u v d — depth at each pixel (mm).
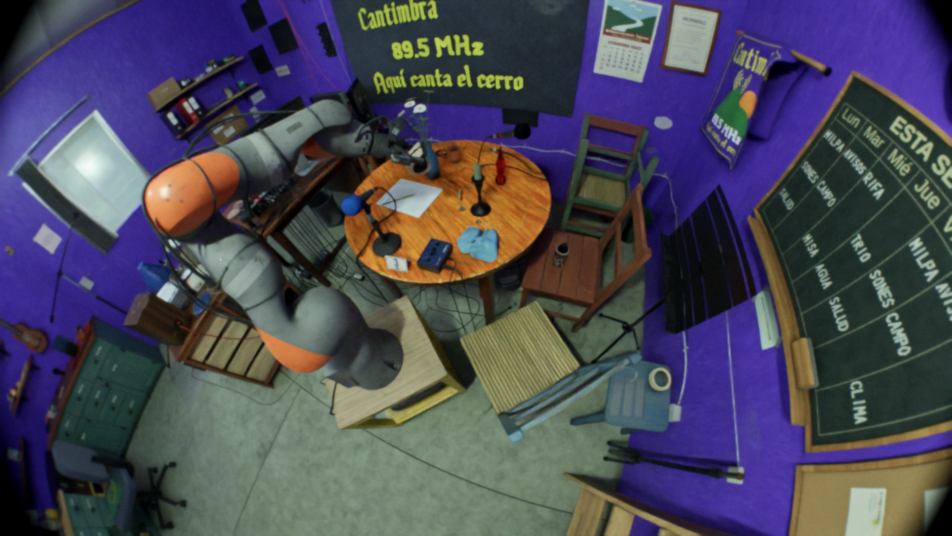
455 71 1488
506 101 1568
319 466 1094
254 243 417
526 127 917
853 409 176
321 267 1715
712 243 642
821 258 353
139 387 1086
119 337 1022
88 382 633
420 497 1023
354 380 777
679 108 1156
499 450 1159
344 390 800
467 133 1925
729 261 548
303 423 1238
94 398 656
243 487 948
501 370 1002
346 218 1149
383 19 1258
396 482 1068
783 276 484
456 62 1430
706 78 944
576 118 1510
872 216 206
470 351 1056
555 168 1908
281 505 926
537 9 1016
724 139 803
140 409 1073
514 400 925
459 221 1078
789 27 357
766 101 540
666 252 878
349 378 752
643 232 836
